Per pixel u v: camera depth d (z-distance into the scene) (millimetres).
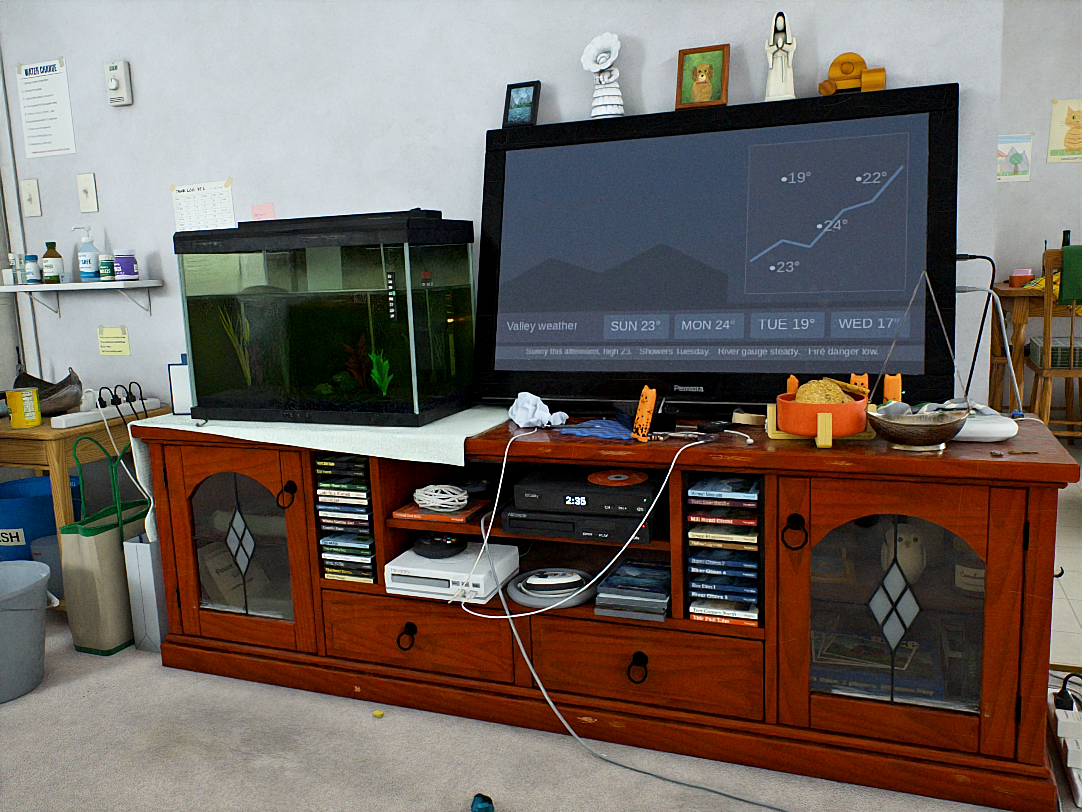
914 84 1834
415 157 2279
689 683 1661
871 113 1778
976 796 1490
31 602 2011
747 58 1946
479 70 2178
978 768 1498
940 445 1484
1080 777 1508
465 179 2237
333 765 1694
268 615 2039
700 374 1858
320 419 1939
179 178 2567
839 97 1804
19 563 2172
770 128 1855
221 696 1989
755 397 1813
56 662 2200
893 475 1464
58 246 2782
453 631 1837
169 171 2576
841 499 1515
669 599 1669
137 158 2612
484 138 2201
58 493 2330
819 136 1817
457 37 2186
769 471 1538
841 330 1767
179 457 2050
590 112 2093
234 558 2045
